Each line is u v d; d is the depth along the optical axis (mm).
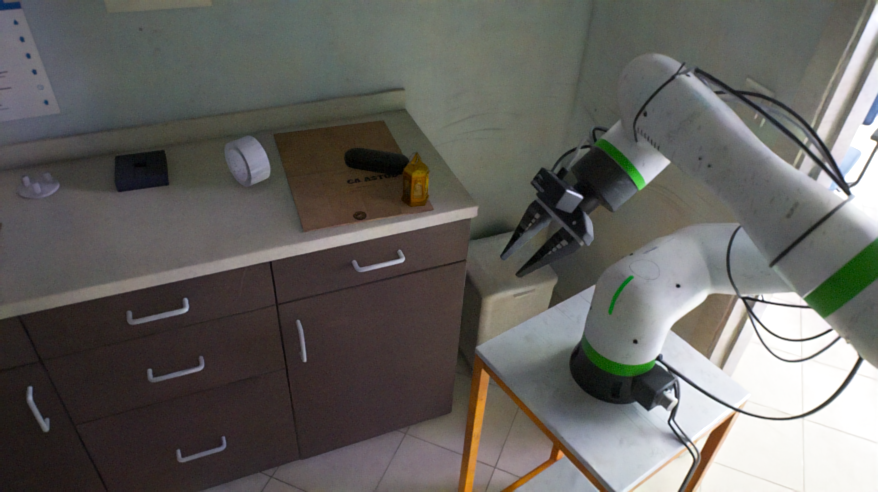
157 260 1344
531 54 1958
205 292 1416
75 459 1567
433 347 1846
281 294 1505
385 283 1615
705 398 1201
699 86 881
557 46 1977
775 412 2266
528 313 2168
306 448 1901
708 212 1677
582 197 1012
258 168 1507
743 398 1206
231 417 1693
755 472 2082
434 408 2034
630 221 1989
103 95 1551
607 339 1111
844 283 765
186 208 1479
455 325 1824
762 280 1066
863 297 755
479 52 1883
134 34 1496
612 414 1162
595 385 1177
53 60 1463
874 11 1181
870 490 2057
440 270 1664
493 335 2168
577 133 2151
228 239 1406
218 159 1635
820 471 2099
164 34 1522
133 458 1643
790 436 2194
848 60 1243
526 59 1962
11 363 1333
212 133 1696
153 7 1475
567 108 2143
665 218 1837
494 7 1814
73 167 1573
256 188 1552
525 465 2055
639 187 1041
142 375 1489
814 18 1294
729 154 845
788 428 2218
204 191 1531
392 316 1699
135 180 1505
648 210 1898
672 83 880
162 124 1632
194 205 1489
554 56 1995
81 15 1431
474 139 2070
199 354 1518
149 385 1516
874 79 1285
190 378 1553
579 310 1355
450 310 1776
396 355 1803
